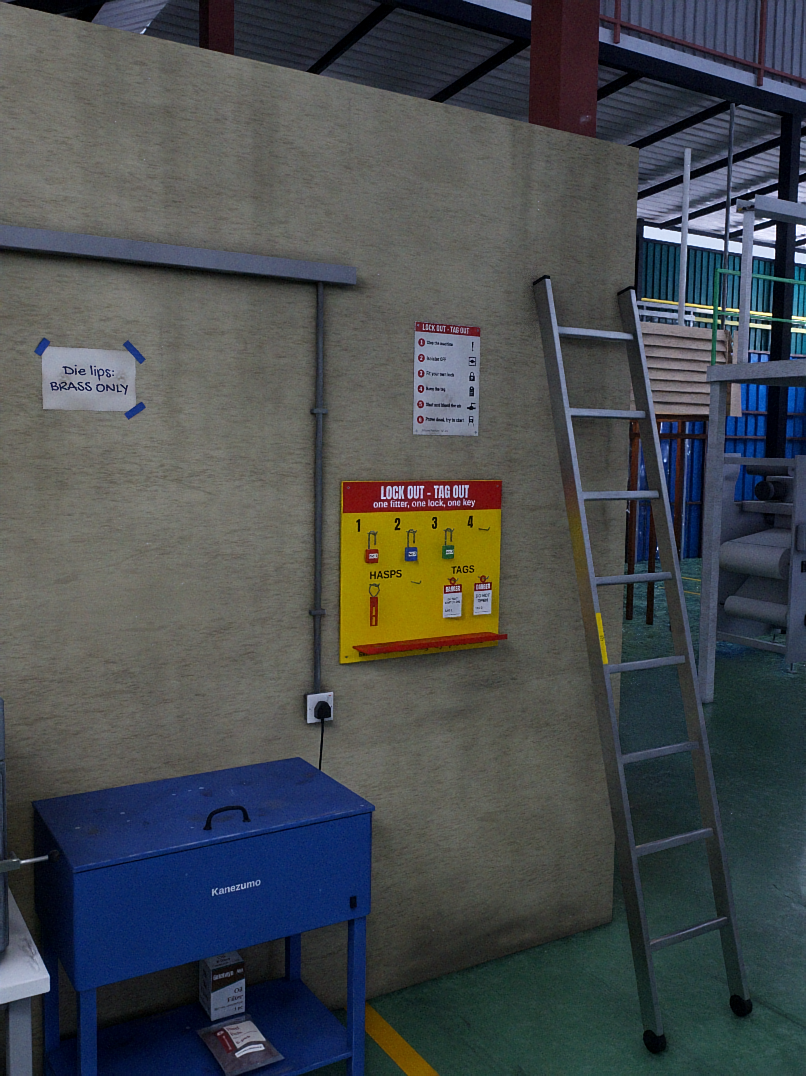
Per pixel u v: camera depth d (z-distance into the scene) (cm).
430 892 329.6
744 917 380.5
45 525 255.7
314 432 293.3
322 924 248.5
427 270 308.9
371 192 296.5
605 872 371.1
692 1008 318.2
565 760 356.0
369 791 313.8
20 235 242.0
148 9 822.1
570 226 336.8
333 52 910.0
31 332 250.0
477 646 329.5
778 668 812.3
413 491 311.4
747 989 313.4
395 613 311.7
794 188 1064.7
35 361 251.1
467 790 334.1
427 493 314.2
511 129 320.9
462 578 324.0
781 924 375.3
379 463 305.7
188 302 270.3
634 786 525.1
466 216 314.7
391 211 300.5
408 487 310.3
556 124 396.6
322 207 288.6
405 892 324.3
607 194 344.1
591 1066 287.7
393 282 303.0
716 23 1012.8
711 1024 309.6
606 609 360.2
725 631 884.7
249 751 291.0
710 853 322.3
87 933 217.5
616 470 357.1
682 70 969.6
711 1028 307.4
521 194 325.1
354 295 296.4
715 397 680.9
